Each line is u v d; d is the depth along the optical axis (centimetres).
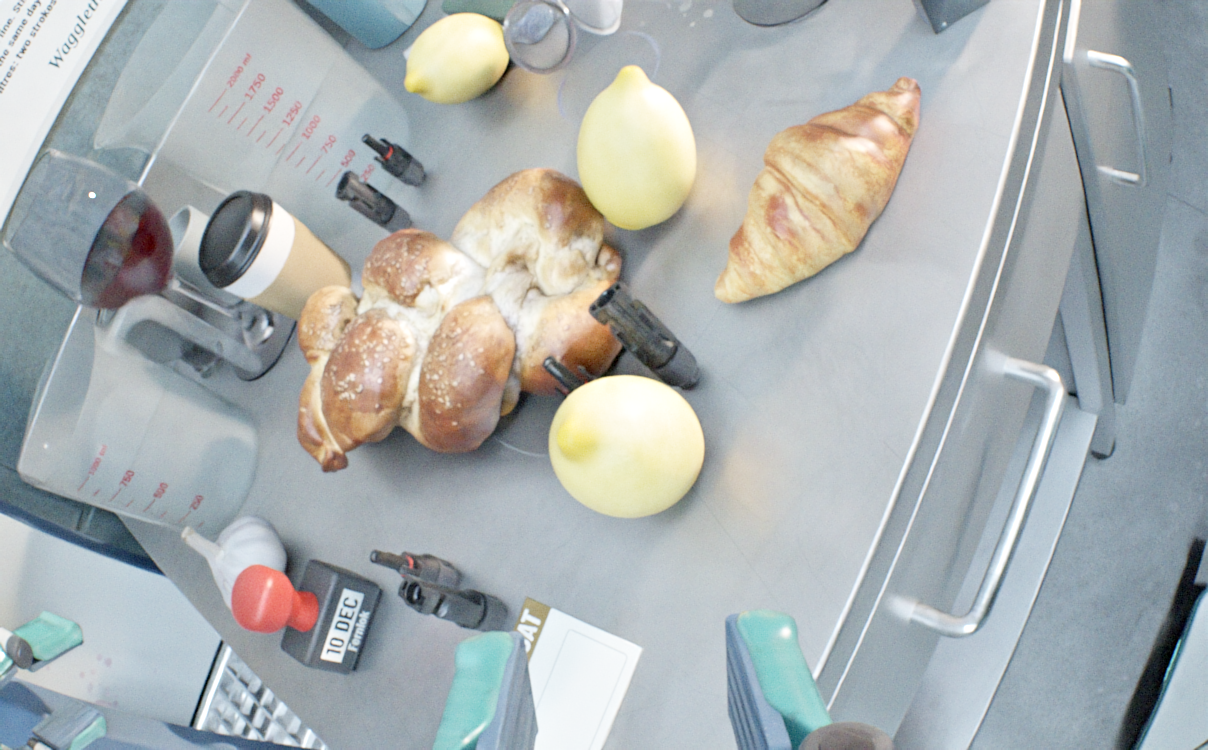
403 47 70.1
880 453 35.3
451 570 44.5
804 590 34.9
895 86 38.6
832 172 37.1
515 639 16.6
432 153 61.2
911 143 39.8
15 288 60.4
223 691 75.1
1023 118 37.1
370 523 50.5
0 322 59.9
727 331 41.8
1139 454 102.8
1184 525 94.8
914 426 34.9
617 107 41.5
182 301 71.3
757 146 45.0
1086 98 51.1
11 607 59.5
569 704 38.5
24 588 60.5
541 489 44.5
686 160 42.9
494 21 58.5
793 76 45.5
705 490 39.3
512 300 43.4
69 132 60.9
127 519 68.2
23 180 58.7
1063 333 82.6
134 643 69.9
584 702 38.2
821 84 44.2
